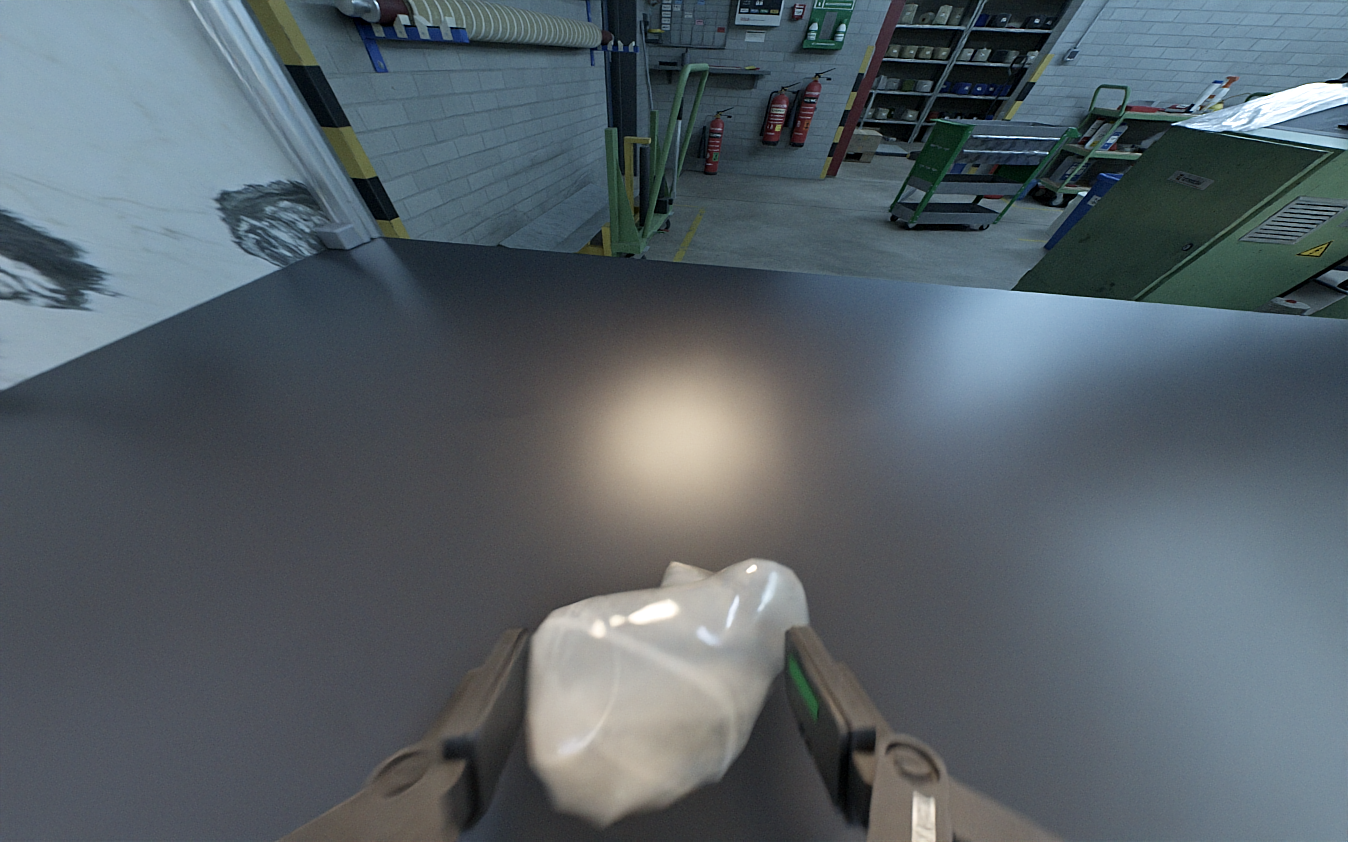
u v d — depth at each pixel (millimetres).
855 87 3568
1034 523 222
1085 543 213
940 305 421
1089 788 140
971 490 237
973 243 2882
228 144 365
